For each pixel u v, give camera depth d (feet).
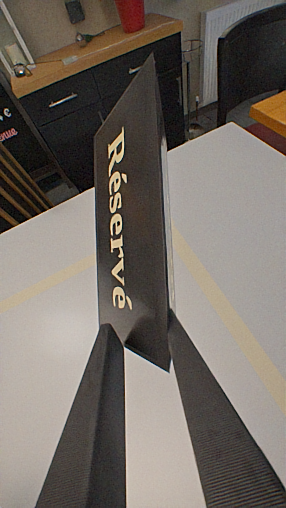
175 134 5.229
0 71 3.730
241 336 1.102
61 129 4.046
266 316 1.128
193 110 6.262
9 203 2.524
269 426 0.899
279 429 0.888
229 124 2.053
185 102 5.961
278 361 1.015
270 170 1.650
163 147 0.283
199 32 4.760
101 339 0.224
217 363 1.062
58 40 3.908
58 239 1.699
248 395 0.970
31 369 1.217
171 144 5.413
